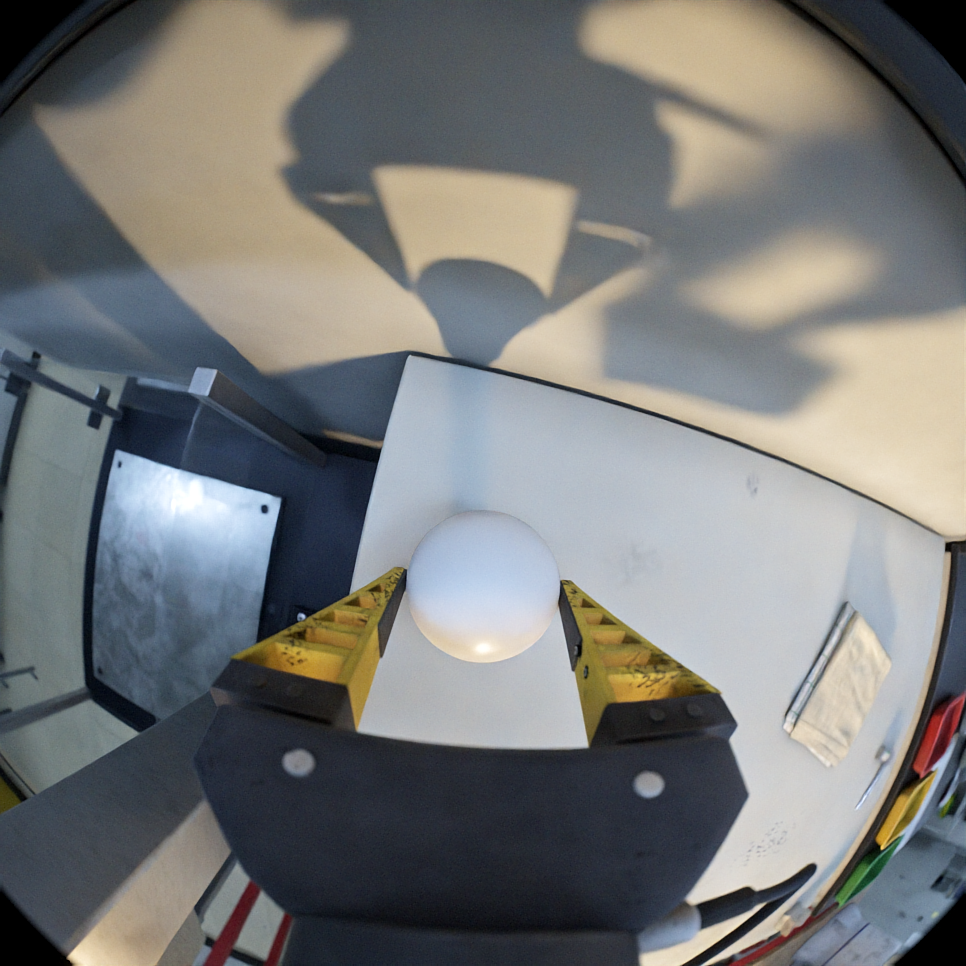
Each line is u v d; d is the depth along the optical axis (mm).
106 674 485
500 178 109
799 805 242
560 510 257
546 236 135
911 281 71
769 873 226
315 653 97
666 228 113
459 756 62
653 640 251
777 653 260
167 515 549
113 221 116
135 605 518
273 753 55
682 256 124
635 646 110
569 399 267
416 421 255
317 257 168
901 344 103
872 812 260
